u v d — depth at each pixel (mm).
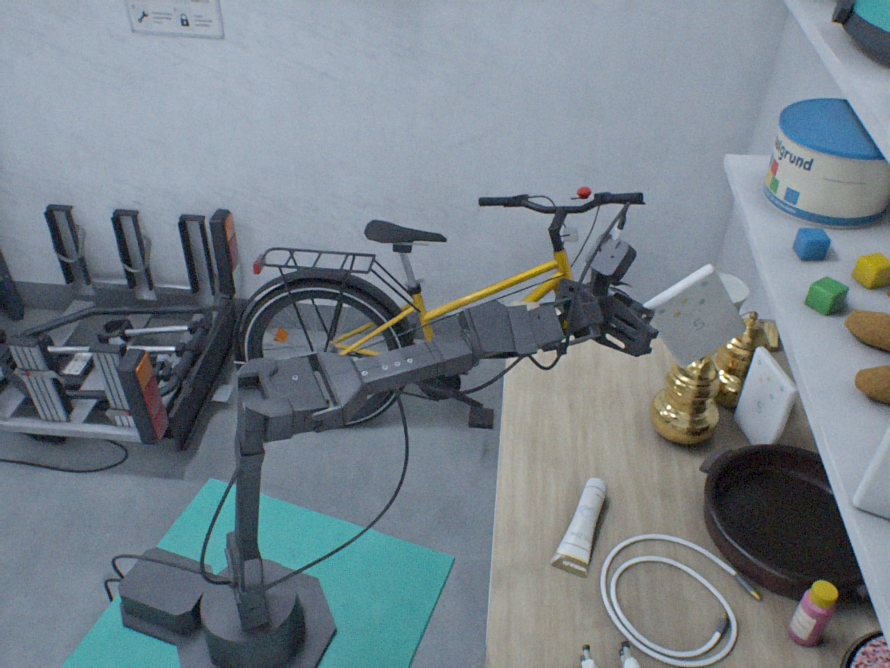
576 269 2645
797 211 1310
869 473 840
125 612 1161
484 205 2328
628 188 2448
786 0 1228
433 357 947
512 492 1343
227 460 2451
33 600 2089
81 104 2472
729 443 1436
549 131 2362
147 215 2695
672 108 2283
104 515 2292
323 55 2295
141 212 2690
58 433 2265
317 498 2343
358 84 2336
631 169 2409
